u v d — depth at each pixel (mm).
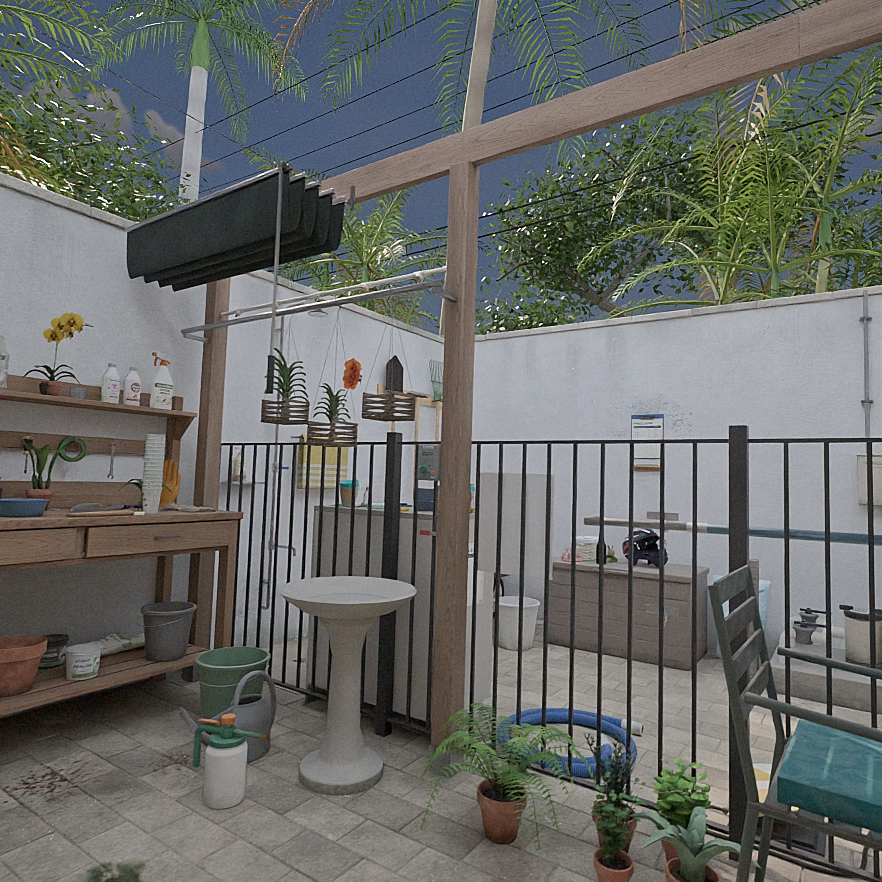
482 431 5075
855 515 3575
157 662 2618
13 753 2231
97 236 2880
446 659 2202
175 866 1628
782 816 1178
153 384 2967
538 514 2196
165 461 3048
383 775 2158
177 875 1592
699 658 3689
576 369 4641
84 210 2816
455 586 2206
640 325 4386
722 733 2623
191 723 2065
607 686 3180
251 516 3075
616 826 1588
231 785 1921
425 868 1653
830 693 1648
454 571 2211
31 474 2636
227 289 3239
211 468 3145
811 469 3719
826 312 3737
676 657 3518
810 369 3762
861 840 1103
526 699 2952
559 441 2144
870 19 1626
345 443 2476
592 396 4552
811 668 3147
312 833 1797
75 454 2787
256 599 3619
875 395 3564
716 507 4007
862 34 1634
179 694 2869
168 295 3176
